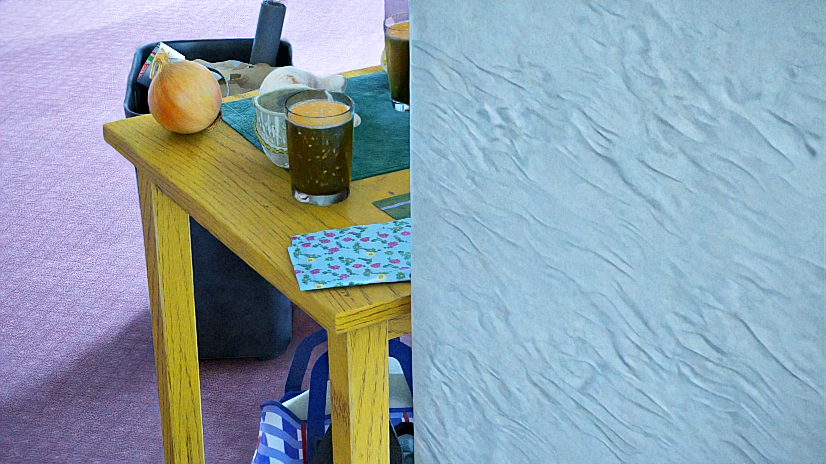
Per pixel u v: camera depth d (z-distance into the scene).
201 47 3.278
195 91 2.149
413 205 1.680
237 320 3.131
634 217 1.370
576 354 1.491
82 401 3.062
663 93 1.298
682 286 1.336
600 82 1.366
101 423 2.994
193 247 3.054
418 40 1.599
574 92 1.400
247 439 2.942
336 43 4.767
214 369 3.158
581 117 1.400
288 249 1.888
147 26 4.919
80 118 4.286
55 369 3.165
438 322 1.690
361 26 4.895
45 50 4.746
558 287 1.489
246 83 3.112
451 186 1.607
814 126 1.163
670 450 1.402
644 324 1.393
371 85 2.346
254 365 3.170
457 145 1.580
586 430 1.504
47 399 3.069
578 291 1.464
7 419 3.010
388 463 1.913
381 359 1.853
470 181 1.575
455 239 1.623
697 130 1.273
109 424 2.991
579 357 1.488
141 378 3.132
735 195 1.254
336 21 4.937
